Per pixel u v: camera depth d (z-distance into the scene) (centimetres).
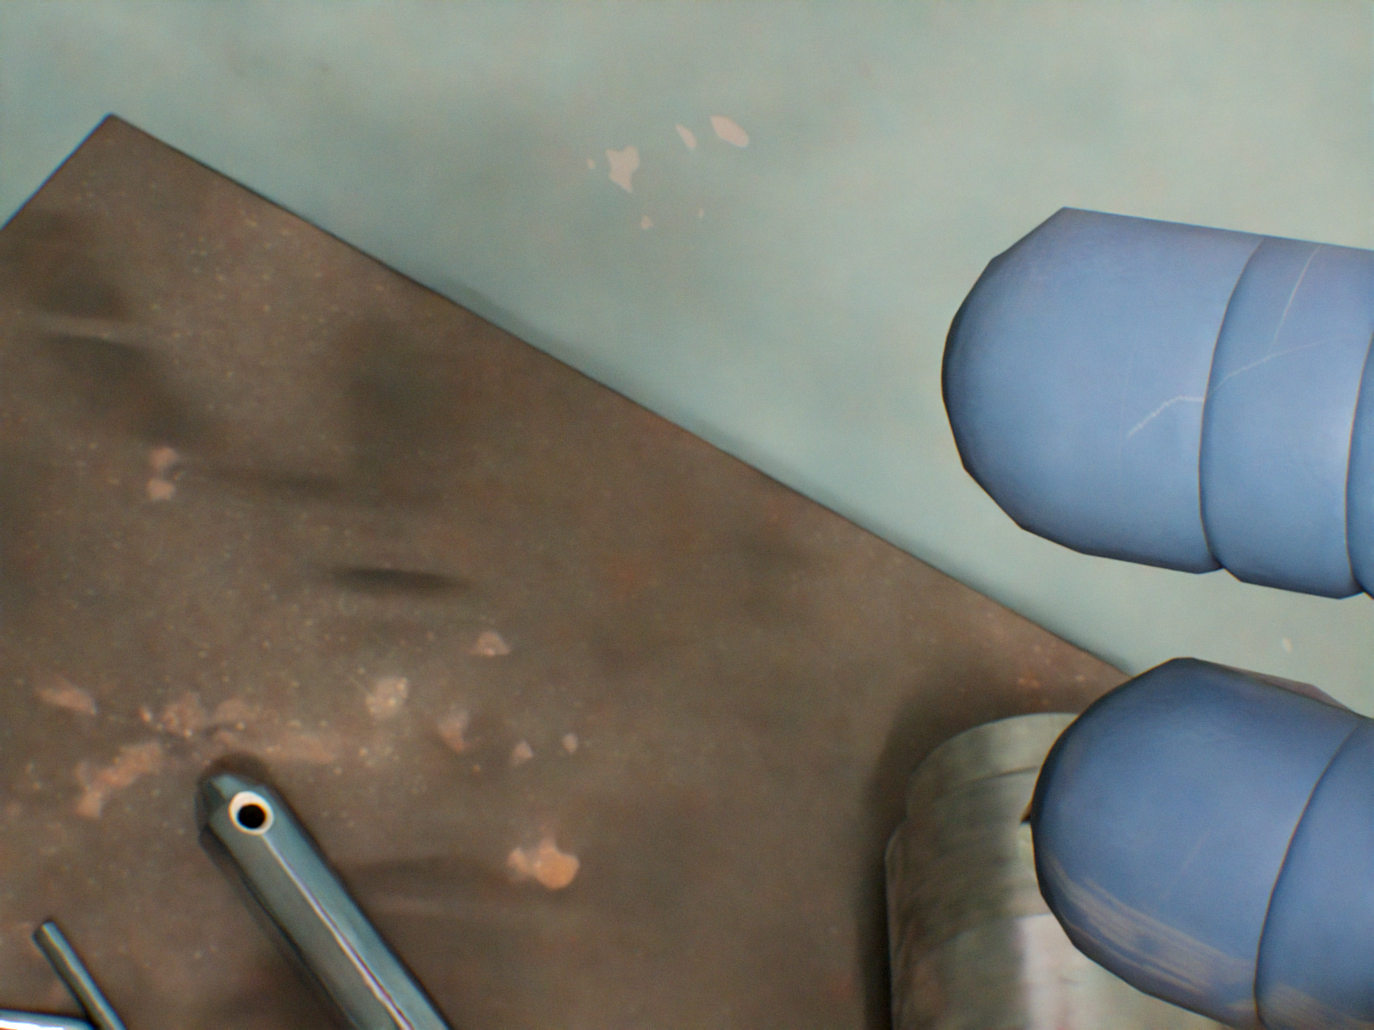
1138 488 13.0
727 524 64.3
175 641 60.3
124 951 56.5
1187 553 13.2
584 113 63.9
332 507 62.7
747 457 68.6
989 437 13.3
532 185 66.0
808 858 60.3
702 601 63.2
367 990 55.2
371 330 65.4
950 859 55.5
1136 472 13.0
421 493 63.3
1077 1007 53.0
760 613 63.3
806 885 60.0
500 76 64.3
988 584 67.7
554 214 66.3
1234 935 13.0
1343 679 64.6
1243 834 13.0
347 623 61.3
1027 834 59.6
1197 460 12.9
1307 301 12.7
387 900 58.1
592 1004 57.7
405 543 62.6
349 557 62.2
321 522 62.5
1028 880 54.6
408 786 59.5
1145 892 13.2
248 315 65.0
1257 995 13.1
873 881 60.3
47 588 60.4
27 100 71.9
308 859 56.5
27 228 65.1
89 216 65.6
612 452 64.8
